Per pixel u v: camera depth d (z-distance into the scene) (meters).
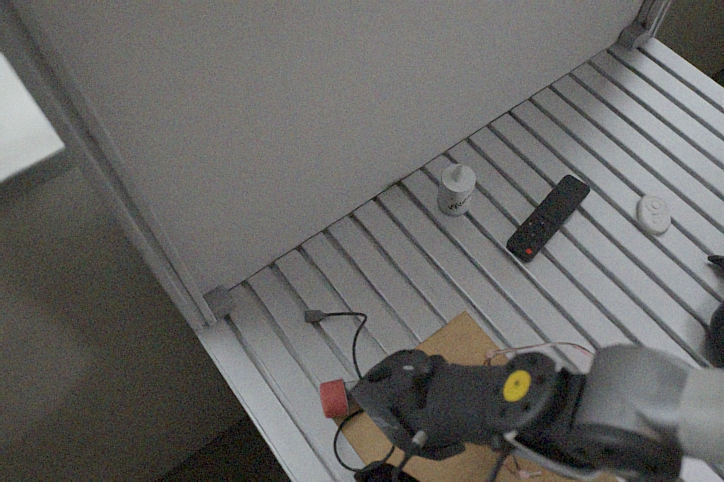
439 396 0.526
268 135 0.620
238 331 0.784
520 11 0.750
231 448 1.431
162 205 0.596
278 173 0.679
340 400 0.684
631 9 0.950
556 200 0.839
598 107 0.939
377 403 0.583
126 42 0.443
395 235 0.835
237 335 0.781
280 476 1.396
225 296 0.765
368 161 0.783
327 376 0.742
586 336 0.773
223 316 0.778
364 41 0.607
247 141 0.606
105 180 0.485
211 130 0.563
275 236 0.774
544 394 0.422
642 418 0.365
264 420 0.718
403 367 0.586
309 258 0.830
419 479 0.681
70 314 0.765
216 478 1.399
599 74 0.972
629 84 0.961
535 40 0.828
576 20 0.861
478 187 0.883
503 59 0.811
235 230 0.707
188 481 1.397
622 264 0.811
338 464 0.694
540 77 0.922
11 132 0.570
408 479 0.649
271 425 0.715
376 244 0.842
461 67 0.759
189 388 1.149
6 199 0.561
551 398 0.420
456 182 0.805
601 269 0.821
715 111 0.933
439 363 0.575
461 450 0.560
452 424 0.512
